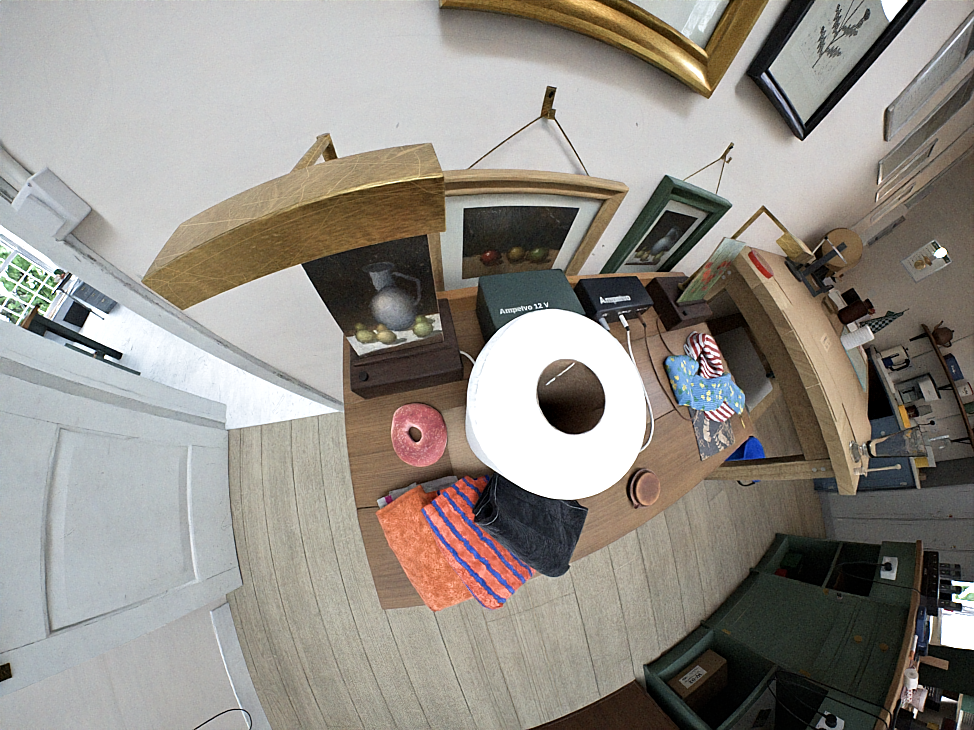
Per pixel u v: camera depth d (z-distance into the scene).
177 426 0.554
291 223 0.056
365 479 0.290
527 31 0.095
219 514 0.619
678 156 0.217
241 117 0.092
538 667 0.540
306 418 0.962
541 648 0.589
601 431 0.141
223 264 0.055
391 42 0.090
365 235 0.072
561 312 0.177
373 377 0.299
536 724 0.372
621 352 0.169
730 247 0.288
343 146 0.161
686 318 0.399
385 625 0.604
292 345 0.438
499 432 0.136
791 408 0.334
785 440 1.048
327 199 0.055
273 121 0.110
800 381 0.309
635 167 0.240
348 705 0.360
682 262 0.505
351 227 0.067
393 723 0.343
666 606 0.642
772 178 0.221
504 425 0.138
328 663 0.461
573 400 0.201
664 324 0.445
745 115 0.131
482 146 0.202
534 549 0.201
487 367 0.152
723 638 0.404
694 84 0.107
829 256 0.347
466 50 0.108
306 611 0.568
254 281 0.258
